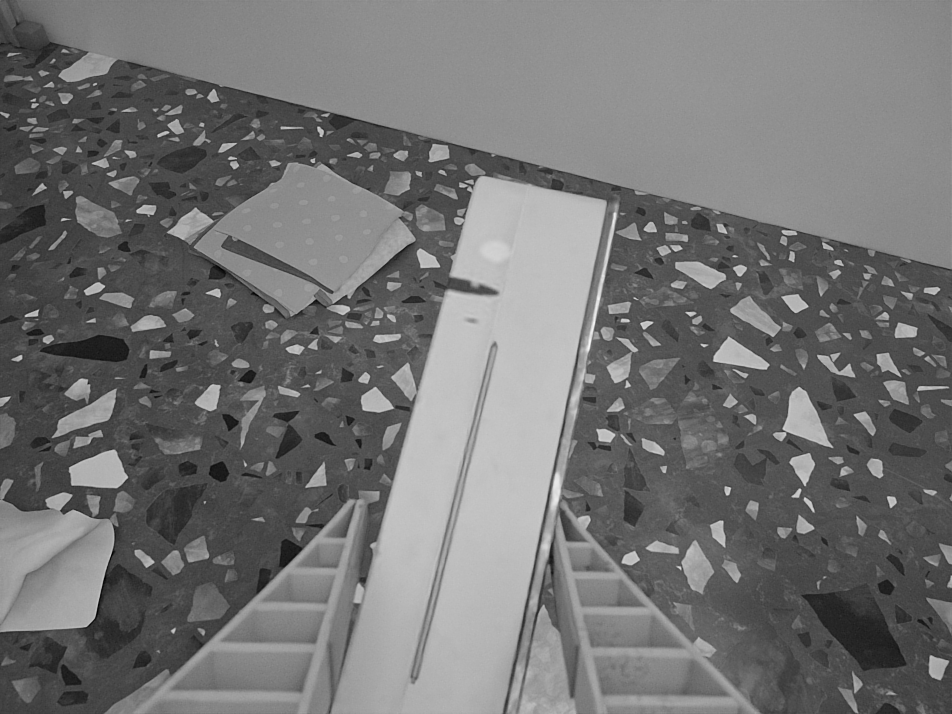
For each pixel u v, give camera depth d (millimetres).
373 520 585
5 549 516
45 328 686
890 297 787
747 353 723
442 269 770
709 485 625
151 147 868
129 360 669
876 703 521
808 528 606
